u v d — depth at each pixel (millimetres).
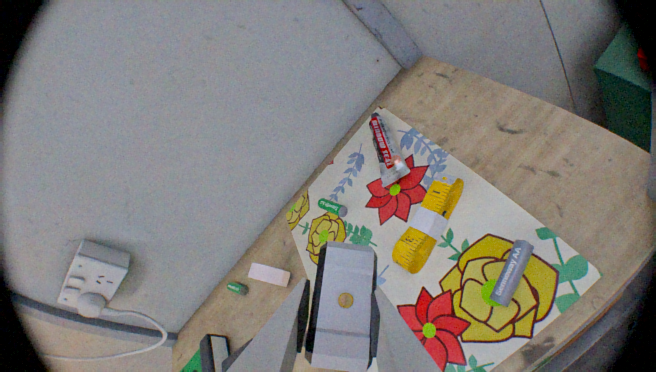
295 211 455
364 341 125
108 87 305
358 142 416
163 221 423
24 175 314
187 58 319
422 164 320
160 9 283
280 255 435
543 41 512
